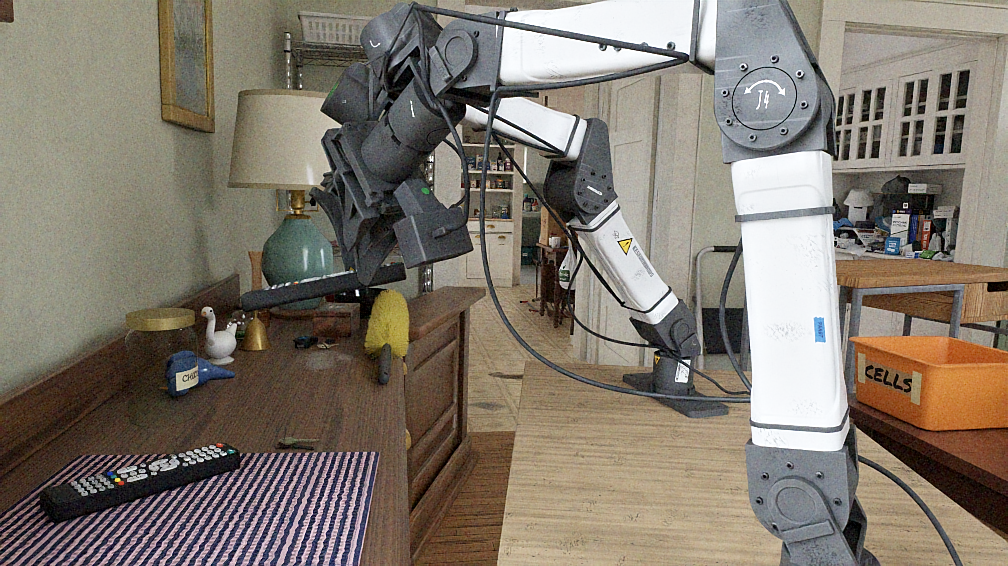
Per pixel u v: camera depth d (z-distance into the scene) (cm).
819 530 42.5
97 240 110.2
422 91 59.3
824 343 43.4
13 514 65.7
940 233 421.3
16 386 87.1
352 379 116.4
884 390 150.8
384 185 65.6
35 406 80.8
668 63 45.8
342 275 78.0
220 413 97.2
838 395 43.7
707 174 336.0
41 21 92.3
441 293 278.5
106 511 66.8
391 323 131.3
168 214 144.4
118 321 118.9
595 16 49.8
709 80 329.7
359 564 59.4
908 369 143.4
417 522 230.7
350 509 68.8
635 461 78.7
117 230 118.1
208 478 75.0
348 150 65.4
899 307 268.8
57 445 83.8
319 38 289.7
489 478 288.1
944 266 273.1
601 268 459.9
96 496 66.1
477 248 850.7
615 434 87.4
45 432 83.2
